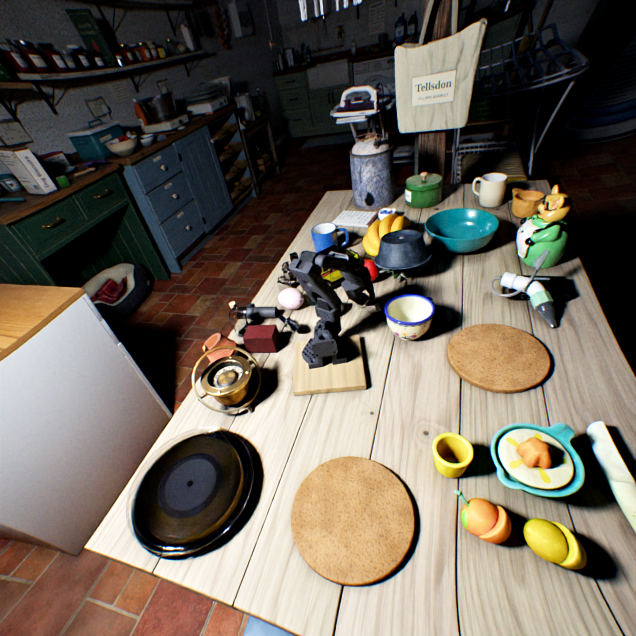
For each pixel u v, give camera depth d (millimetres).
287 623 472
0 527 1163
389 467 607
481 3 4556
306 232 1342
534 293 802
